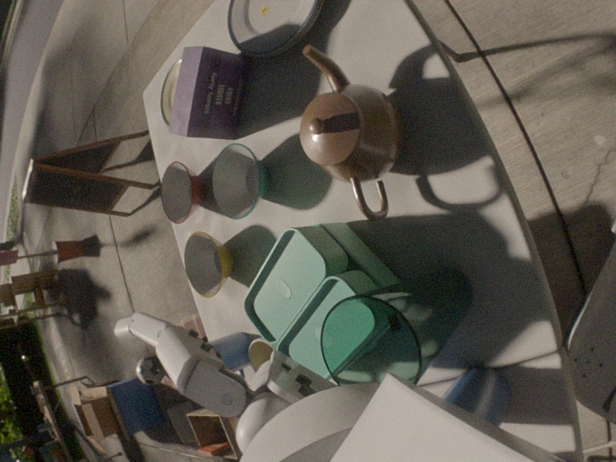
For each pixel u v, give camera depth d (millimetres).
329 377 527
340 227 583
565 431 410
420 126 516
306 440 67
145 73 2403
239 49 679
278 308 565
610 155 868
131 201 2655
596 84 856
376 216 494
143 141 2463
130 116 2581
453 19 1116
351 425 66
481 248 482
